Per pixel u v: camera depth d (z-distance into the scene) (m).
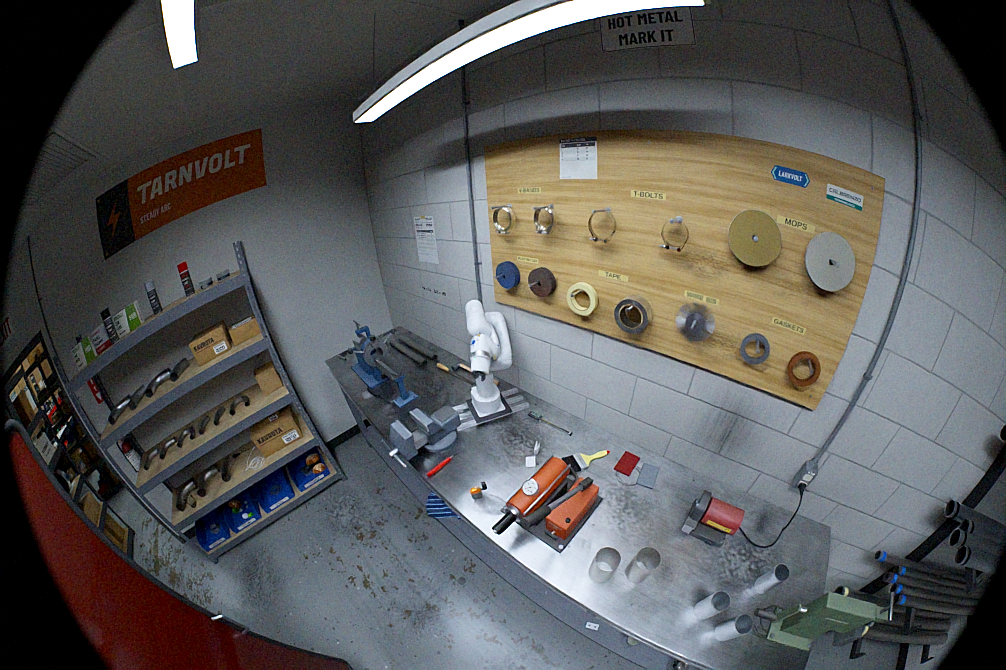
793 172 0.440
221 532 1.212
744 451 0.854
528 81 0.788
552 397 1.443
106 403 0.549
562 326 1.212
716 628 0.482
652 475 1.019
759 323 0.671
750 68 0.371
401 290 2.070
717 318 0.758
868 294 0.412
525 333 1.378
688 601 0.590
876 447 0.461
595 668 0.902
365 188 1.841
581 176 0.847
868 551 0.463
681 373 0.934
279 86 0.818
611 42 0.552
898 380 0.379
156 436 0.943
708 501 0.753
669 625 0.539
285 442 1.606
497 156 1.012
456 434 1.260
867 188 0.304
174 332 1.025
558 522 0.808
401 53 0.962
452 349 1.903
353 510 1.766
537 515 0.637
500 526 0.770
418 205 1.510
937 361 0.251
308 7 0.355
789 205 0.487
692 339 0.840
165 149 0.572
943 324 0.218
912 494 0.321
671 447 1.080
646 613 0.589
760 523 0.746
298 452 1.628
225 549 1.142
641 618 0.579
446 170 1.250
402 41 0.841
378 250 2.086
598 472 1.072
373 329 2.316
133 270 0.667
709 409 0.905
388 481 2.022
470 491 0.974
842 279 0.431
